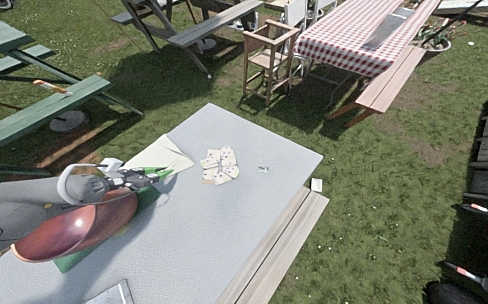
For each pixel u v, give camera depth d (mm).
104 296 301
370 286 834
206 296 312
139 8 1412
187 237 361
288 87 1563
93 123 1373
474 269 864
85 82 990
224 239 359
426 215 996
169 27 1223
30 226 142
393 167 1151
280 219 619
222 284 321
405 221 980
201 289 318
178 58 1809
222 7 1661
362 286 835
